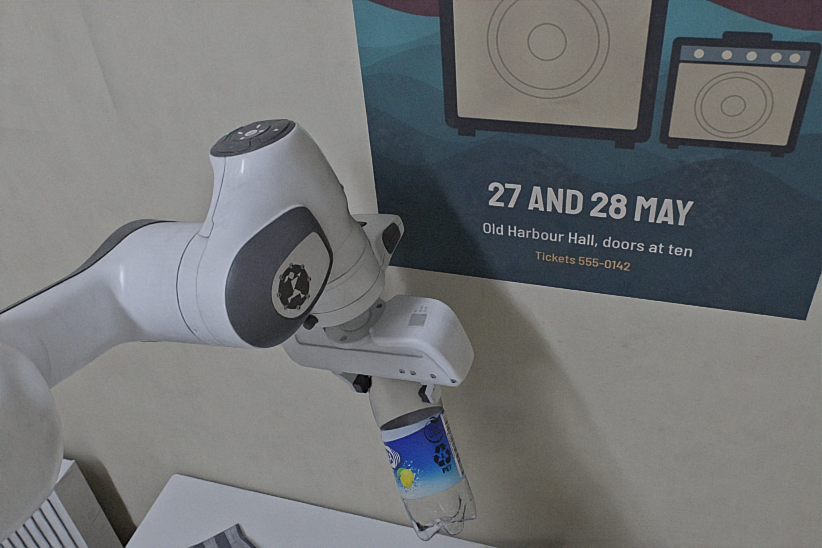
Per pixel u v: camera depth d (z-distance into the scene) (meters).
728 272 0.713
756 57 0.587
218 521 1.162
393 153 0.742
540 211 0.733
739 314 0.740
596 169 0.687
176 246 0.560
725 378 0.794
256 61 0.724
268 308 0.537
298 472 1.151
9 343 0.442
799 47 0.574
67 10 0.753
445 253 0.800
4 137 0.891
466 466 1.019
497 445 0.972
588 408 0.882
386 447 0.780
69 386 1.194
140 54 0.759
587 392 0.866
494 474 1.011
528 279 0.789
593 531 1.024
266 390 1.046
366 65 0.691
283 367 1.003
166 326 0.570
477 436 0.973
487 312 0.836
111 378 1.144
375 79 0.697
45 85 0.822
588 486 0.969
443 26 0.647
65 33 0.771
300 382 1.013
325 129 0.749
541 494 1.008
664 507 0.950
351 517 1.150
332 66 0.703
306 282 0.565
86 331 0.548
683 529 0.966
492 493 1.039
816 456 0.823
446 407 0.956
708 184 0.664
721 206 0.673
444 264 0.810
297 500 1.203
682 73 0.612
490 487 1.032
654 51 0.607
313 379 1.000
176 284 0.548
